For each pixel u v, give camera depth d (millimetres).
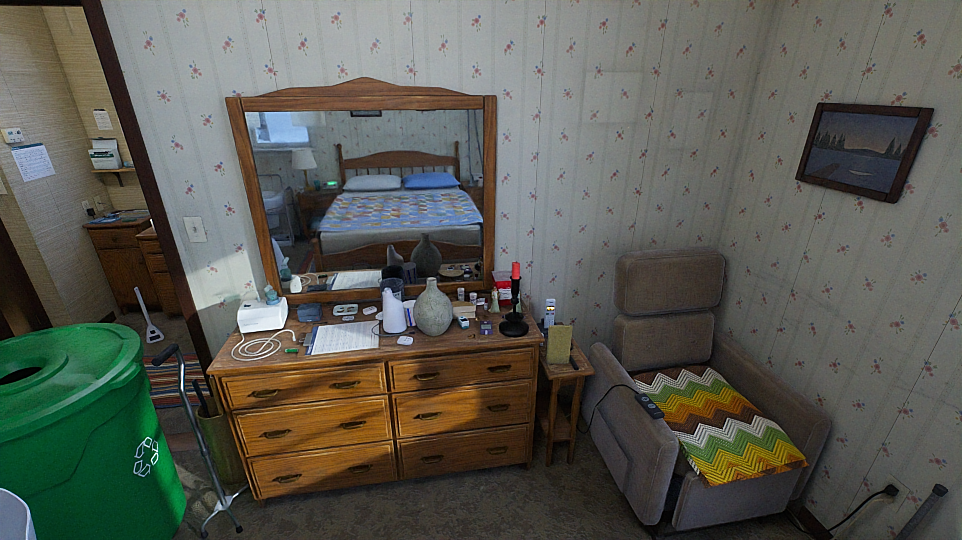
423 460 1885
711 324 2014
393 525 1839
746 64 1890
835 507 1689
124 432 1513
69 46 3042
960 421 1270
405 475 1922
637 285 1880
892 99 1391
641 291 1888
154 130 1612
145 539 1645
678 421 1702
